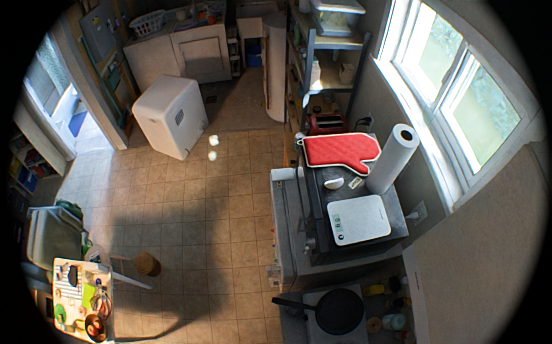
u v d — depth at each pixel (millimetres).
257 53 3421
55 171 2423
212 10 2600
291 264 992
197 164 2566
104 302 1155
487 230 253
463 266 303
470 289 275
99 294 1115
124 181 2459
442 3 504
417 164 923
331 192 859
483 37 396
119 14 2121
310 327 966
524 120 388
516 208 194
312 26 1222
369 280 1135
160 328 1714
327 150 921
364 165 892
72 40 1340
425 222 885
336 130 1438
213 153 2636
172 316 1786
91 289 1150
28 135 1697
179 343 1660
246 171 2523
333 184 847
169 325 1739
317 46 1144
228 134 2766
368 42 1122
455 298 311
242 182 2461
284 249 1023
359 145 934
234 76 3269
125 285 1886
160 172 2518
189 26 2453
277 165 2560
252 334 1748
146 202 2336
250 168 2541
